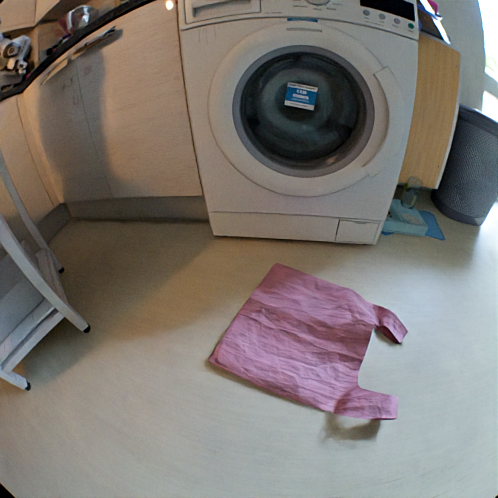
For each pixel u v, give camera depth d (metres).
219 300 0.597
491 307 0.435
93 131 0.598
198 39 0.349
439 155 0.686
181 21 0.307
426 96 0.540
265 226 0.723
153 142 0.622
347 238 0.704
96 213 0.973
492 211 0.907
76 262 0.736
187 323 0.541
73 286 0.635
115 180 0.746
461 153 0.634
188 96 0.460
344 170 0.507
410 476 0.170
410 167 0.771
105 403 0.346
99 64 0.417
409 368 0.386
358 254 0.701
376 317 0.511
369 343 0.461
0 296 0.282
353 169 0.495
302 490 0.213
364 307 0.519
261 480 0.241
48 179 0.775
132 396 0.375
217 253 0.742
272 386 0.398
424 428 0.255
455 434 0.203
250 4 0.283
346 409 0.325
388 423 0.297
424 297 0.535
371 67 0.313
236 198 0.661
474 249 0.660
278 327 0.516
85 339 0.478
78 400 0.332
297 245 0.752
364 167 0.476
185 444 0.302
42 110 0.510
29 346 0.315
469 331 0.405
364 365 0.420
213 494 0.210
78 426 0.274
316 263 0.683
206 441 0.311
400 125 0.366
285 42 0.318
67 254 0.780
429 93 0.526
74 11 0.348
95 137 0.616
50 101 0.487
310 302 0.552
